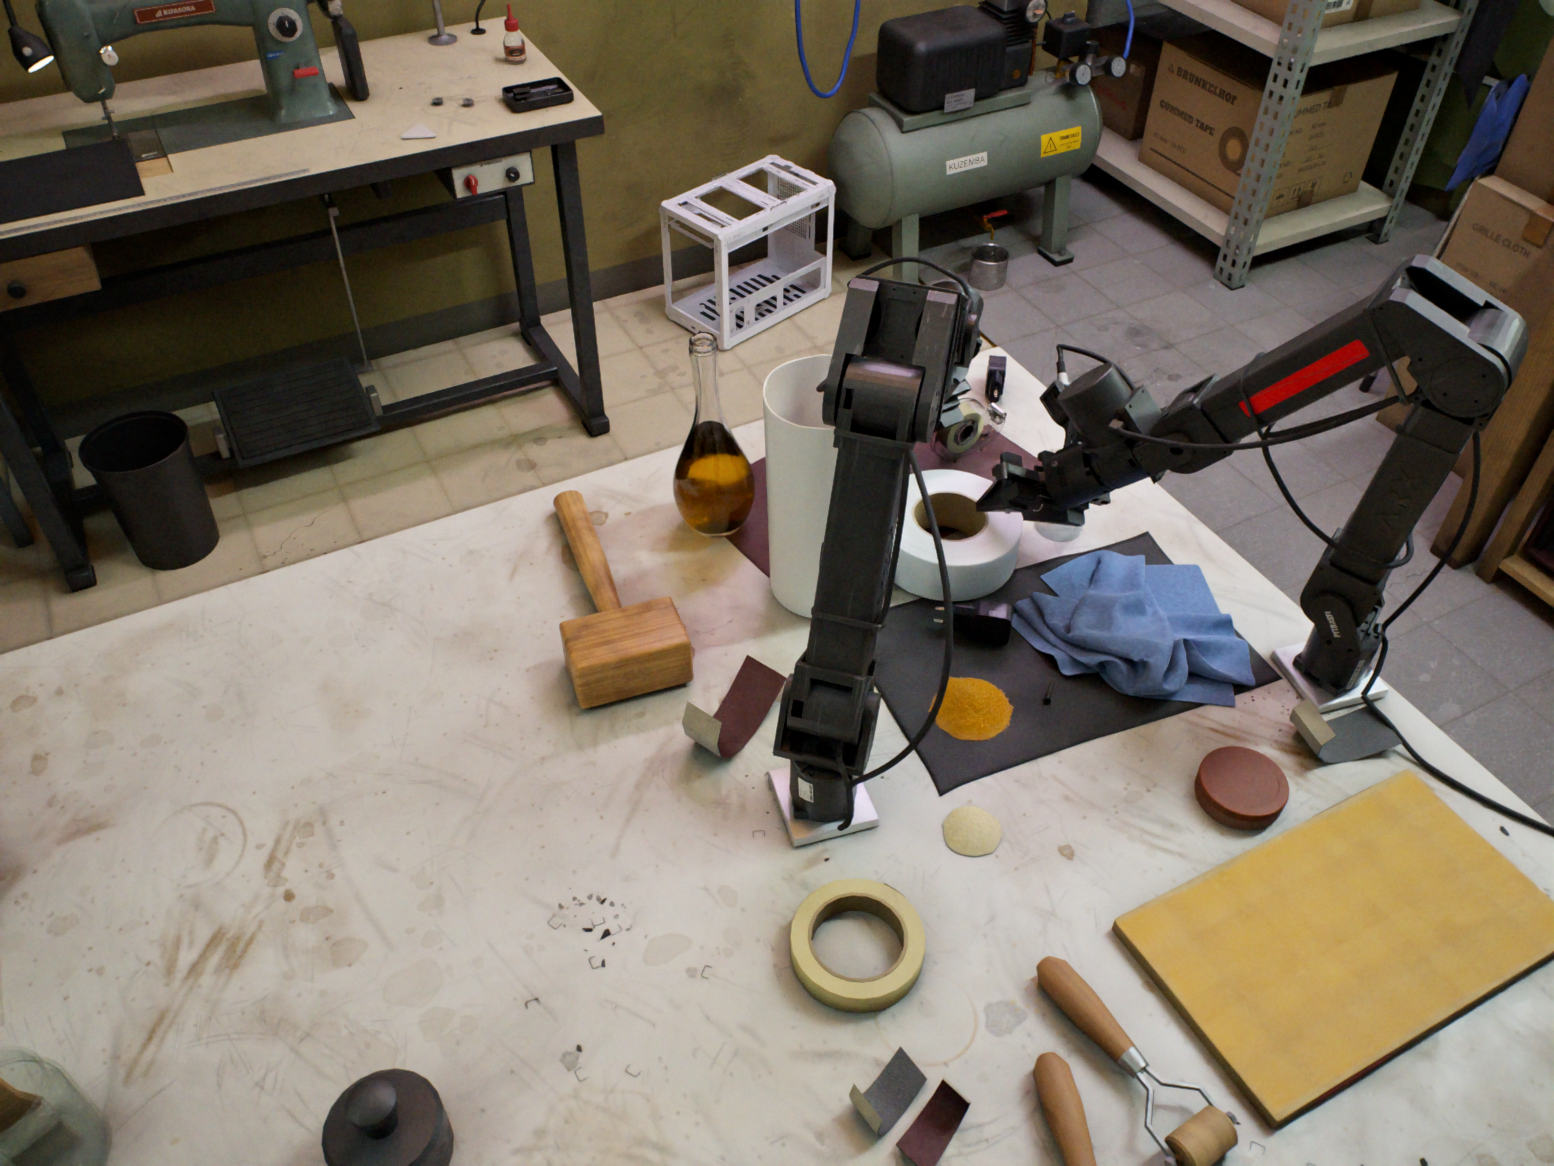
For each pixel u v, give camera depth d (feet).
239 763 3.859
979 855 3.639
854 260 11.419
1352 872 3.553
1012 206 11.916
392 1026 3.256
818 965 3.304
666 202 9.985
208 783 3.804
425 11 8.757
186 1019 3.265
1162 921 3.437
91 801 3.753
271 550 8.600
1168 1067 3.195
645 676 3.991
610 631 4.008
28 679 4.095
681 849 3.650
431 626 4.281
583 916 3.490
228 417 8.886
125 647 4.200
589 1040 3.234
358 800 3.764
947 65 9.806
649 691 4.044
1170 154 11.656
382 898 3.526
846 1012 3.294
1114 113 12.398
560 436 9.535
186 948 3.410
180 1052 3.202
